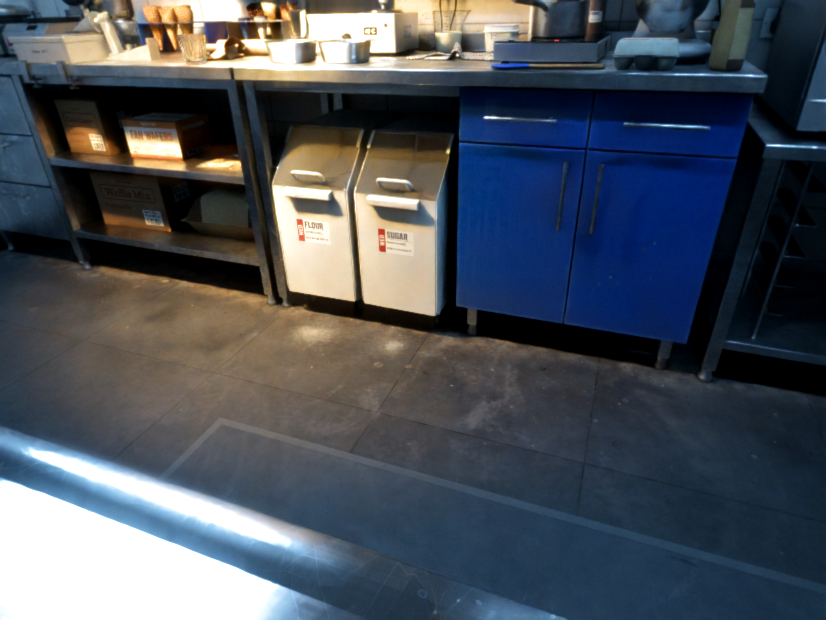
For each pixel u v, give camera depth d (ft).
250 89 5.792
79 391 5.668
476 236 5.656
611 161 4.826
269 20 6.940
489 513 4.186
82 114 7.273
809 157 4.263
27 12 7.920
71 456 0.744
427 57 5.810
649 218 4.937
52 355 6.276
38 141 7.357
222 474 4.603
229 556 0.613
